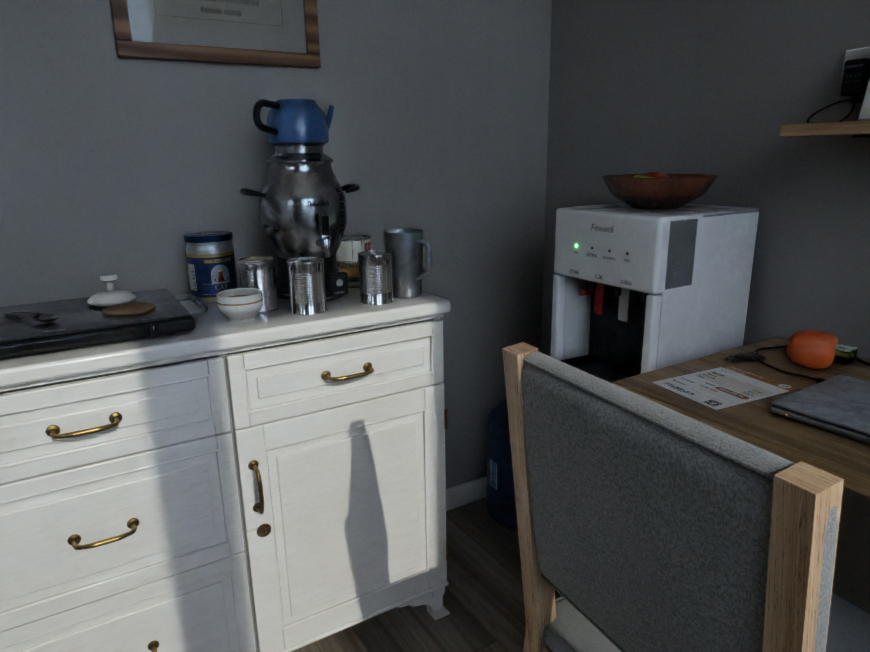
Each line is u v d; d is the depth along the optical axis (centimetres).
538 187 203.1
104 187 139.2
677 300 131.5
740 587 56.1
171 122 143.3
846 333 132.2
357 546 144.1
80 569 113.0
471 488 215.2
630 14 166.4
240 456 124.0
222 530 126.3
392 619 162.5
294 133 131.5
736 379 116.7
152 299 128.6
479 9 177.8
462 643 154.2
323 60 158.1
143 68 138.1
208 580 127.2
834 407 98.4
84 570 113.4
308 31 152.4
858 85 118.2
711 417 100.5
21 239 133.3
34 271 135.9
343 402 133.4
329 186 136.2
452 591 172.6
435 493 152.4
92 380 107.1
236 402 121.1
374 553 147.1
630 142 172.8
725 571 57.2
